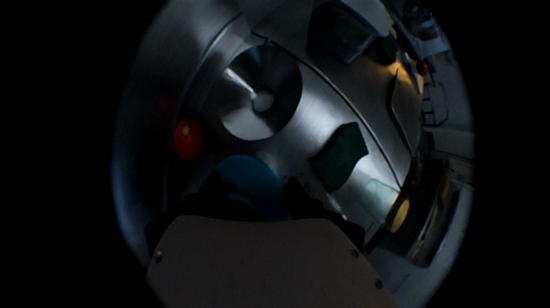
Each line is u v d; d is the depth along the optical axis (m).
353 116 0.191
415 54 0.141
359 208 0.223
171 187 0.141
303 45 0.164
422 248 0.447
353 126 0.166
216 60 0.127
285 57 0.117
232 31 0.108
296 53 0.166
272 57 0.121
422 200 0.879
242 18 0.099
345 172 0.177
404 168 0.225
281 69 0.130
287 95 0.138
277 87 0.149
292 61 0.116
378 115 0.195
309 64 0.172
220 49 0.117
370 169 0.210
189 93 0.113
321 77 0.181
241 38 0.139
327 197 0.210
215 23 0.072
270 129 0.133
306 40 0.162
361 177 0.211
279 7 0.139
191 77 0.101
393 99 0.174
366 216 0.230
